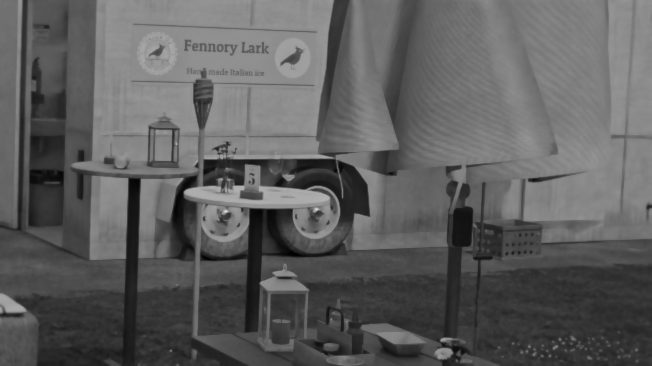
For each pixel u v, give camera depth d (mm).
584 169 3770
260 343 4597
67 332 8292
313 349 4249
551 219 12690
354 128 3711
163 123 7093
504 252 11642
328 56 4037
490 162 3562
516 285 10504
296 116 11440
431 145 3631
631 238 13194
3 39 12117
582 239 12875
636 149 13113
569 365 8024
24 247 11221
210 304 9231
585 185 12827
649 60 13071
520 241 11726
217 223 10998
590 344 8564
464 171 3571
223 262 10942
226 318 8887
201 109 7598
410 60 3769
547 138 3573
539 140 3569
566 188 12730
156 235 10987
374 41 3913
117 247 10843
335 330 4281
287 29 11311
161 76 10857
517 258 11717
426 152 3638
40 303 9088
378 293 9958
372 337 4816
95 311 8849
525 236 12011
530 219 12582
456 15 3629
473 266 11287
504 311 9470
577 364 8007
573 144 3759
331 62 4117
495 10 3576
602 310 9639
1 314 6877
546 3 3763
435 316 9171
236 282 10124
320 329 4374
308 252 11356
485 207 12396
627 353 8296
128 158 6956
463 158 3575
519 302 9806
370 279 10491
